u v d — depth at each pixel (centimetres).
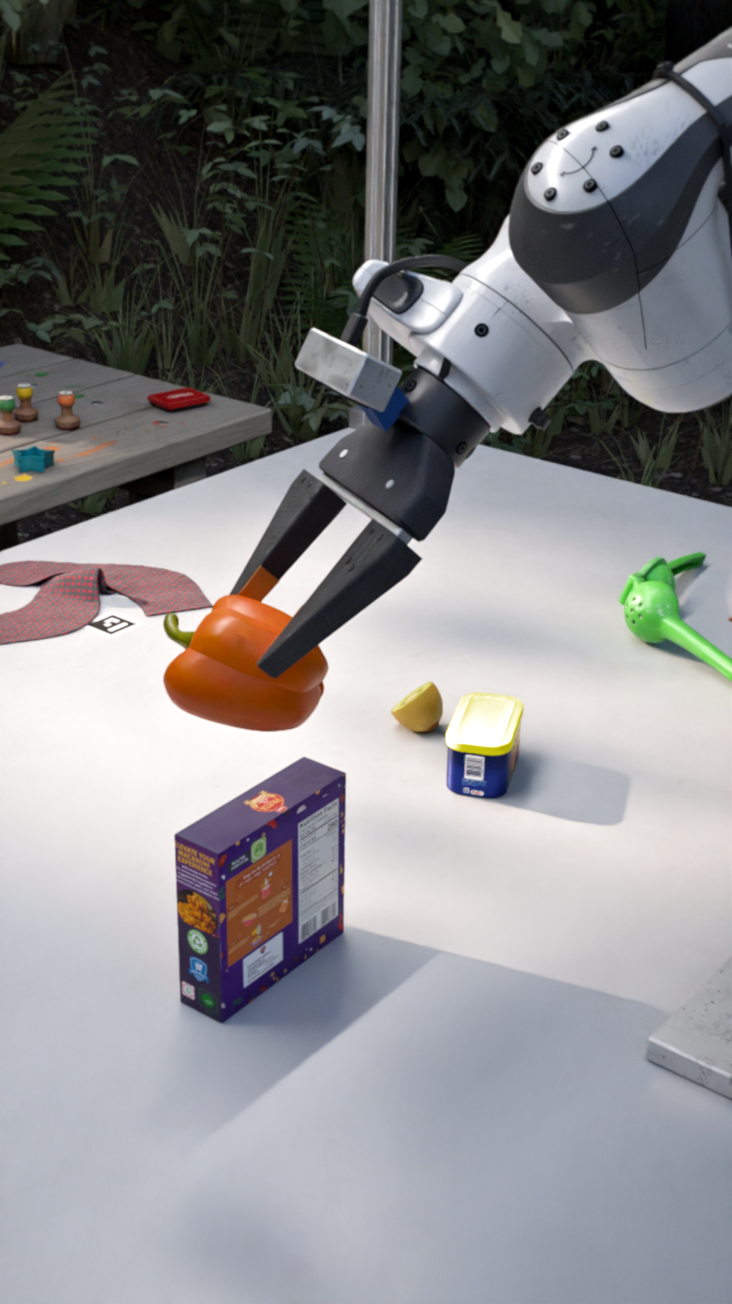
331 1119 96.0
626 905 117.0
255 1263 85.8
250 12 500.5
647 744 139.3
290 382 478.1
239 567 174.1
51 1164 92.2
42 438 235.2
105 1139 94.1
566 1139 94.8
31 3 473.6
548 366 90.9
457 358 89.8
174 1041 102.2
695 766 136.0
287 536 97.6
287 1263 85.9
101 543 179.7
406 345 97.4
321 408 446.3
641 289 79.4
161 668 151.1
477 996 107.0
